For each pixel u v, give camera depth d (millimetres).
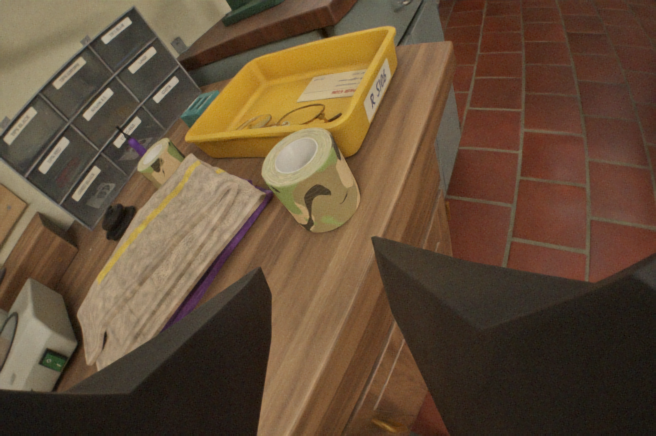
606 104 941
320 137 188
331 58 326
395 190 204
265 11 484
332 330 167
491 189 1023
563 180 893
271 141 261
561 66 1170
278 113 335
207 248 229
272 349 176
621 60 1000
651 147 749
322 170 173
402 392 453
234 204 243
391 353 364
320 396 159
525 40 1394
